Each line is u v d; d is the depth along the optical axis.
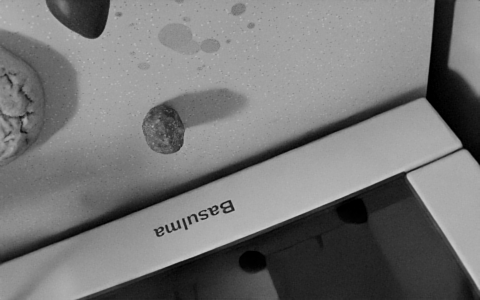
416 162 0.268
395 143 0.278
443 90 0.349
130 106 0.244
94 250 0.282
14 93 0.197
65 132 0.243
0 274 0.286
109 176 0.282
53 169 0.261
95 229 0.291
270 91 0.269
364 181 0.268
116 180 0.287
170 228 0.279
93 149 0.259
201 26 0.219
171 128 0.237
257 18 0.225
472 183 0.251
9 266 0.288
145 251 0.274
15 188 0.263
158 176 0.297
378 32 0.258
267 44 0.240
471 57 0.289
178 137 0.247
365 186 0.267
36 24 0.189
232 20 0.221
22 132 0.215
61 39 0.199
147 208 0.291
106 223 0.293
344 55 0.264
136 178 0.292
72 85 0.221
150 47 0.219
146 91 0.239
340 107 0.301
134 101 0.242
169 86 0.241
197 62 0.235
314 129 0.311
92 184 0.283
